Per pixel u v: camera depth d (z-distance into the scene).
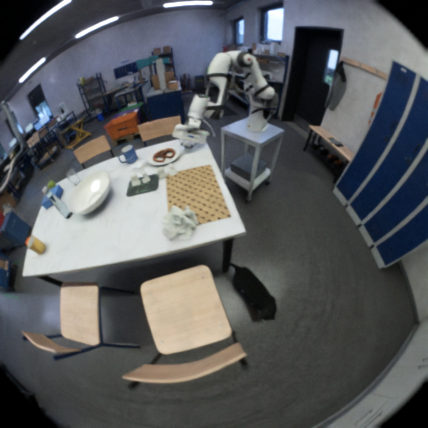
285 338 0.874
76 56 1.902
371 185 1.091
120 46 2.516
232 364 0.786
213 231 0.583
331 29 0.680
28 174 2.472
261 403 0.554
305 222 1.450
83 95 3.350
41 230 0.578
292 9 0.837
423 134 0.345
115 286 1.104
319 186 1.746
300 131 2.665
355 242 1.283
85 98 3.493
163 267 1.226
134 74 3.671
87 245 0.542
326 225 1.420
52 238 0.552
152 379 0.256
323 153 1.938
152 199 0.680
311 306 0.995
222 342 0.891
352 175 1.315
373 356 0.550
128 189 0.721
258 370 0.743
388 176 0.859
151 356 0.797
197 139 0.790
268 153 2.124
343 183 1.475
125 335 0.871
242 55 0.550
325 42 1.085
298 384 0.616
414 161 0.531
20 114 1.841
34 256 0.469
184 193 0.690
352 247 1.254
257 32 2.051
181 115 2.384
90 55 2.216
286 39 1.524
